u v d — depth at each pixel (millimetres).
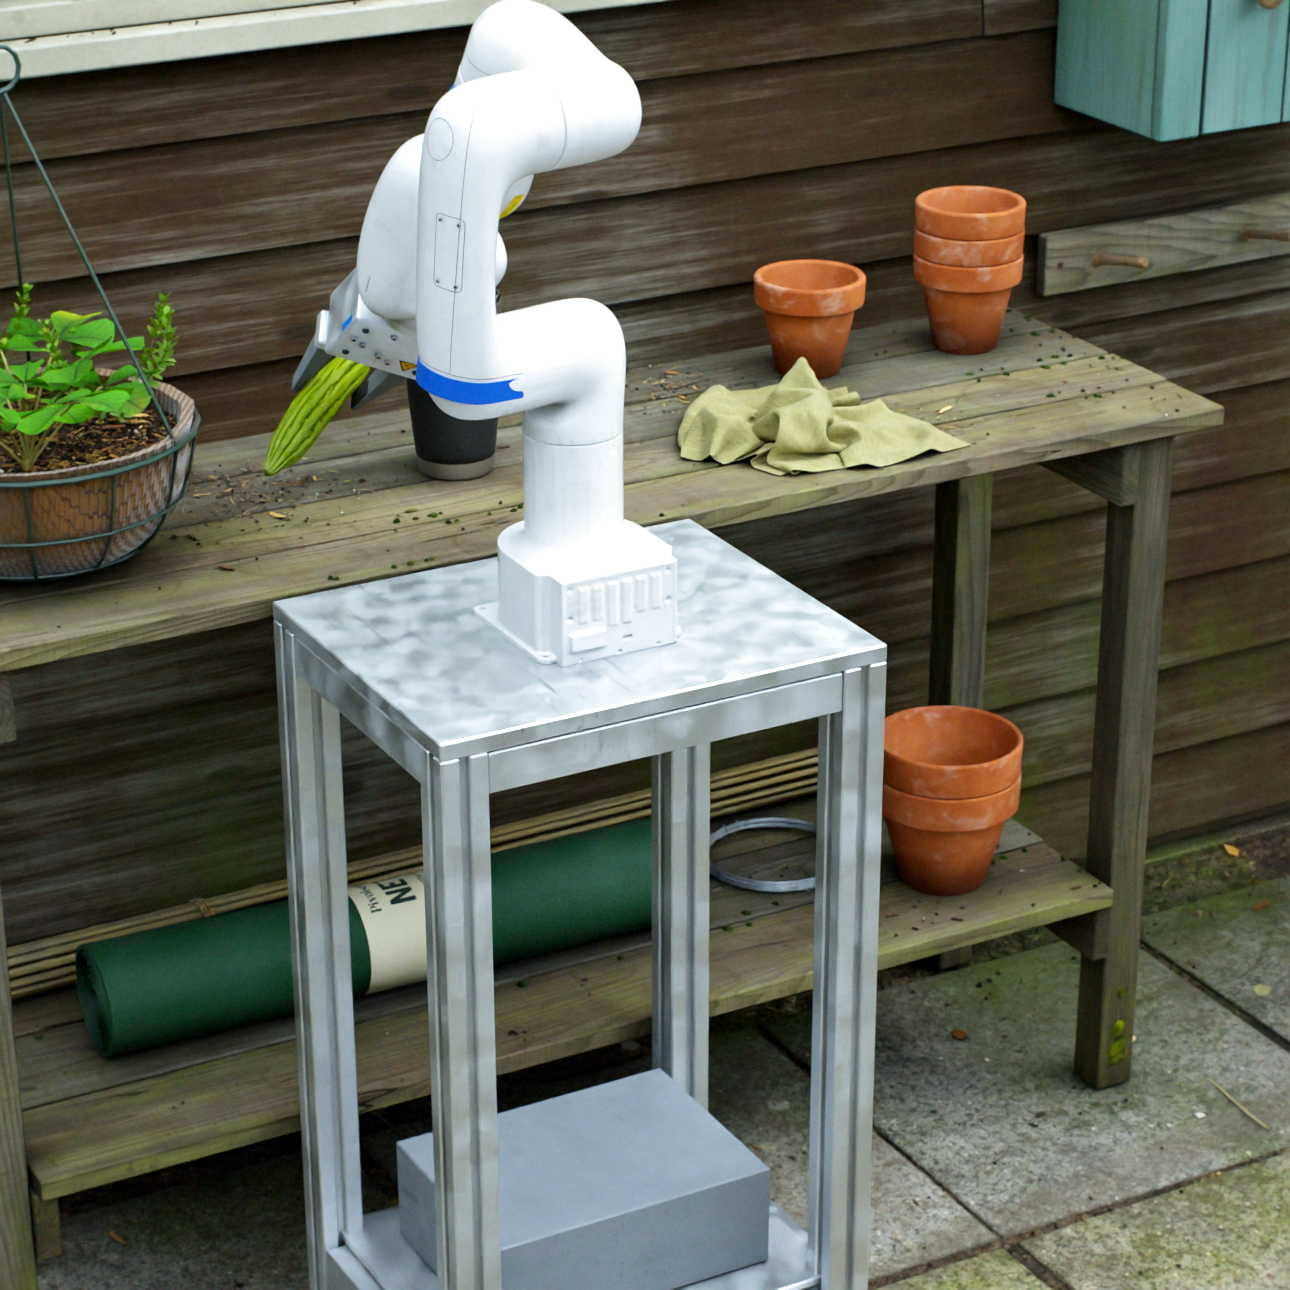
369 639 2691
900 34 3390
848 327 3279
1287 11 3378
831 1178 2875
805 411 3063
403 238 2623
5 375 2746
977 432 3146
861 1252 2924
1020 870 3418
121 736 3262
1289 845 4045
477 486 3015
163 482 2760
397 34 3124
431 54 3146
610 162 3283
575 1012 3154
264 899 3267
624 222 3323
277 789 3375
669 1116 2999
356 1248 2980
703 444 3079
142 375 2735
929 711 3405
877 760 2722
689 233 3362
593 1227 2845
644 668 2637
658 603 2659
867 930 2786
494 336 2519
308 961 2872
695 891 3051
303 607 2753
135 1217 3291
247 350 3163
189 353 3136
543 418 2622
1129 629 3286
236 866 3375
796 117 3372
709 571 2825
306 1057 2937
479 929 2589
